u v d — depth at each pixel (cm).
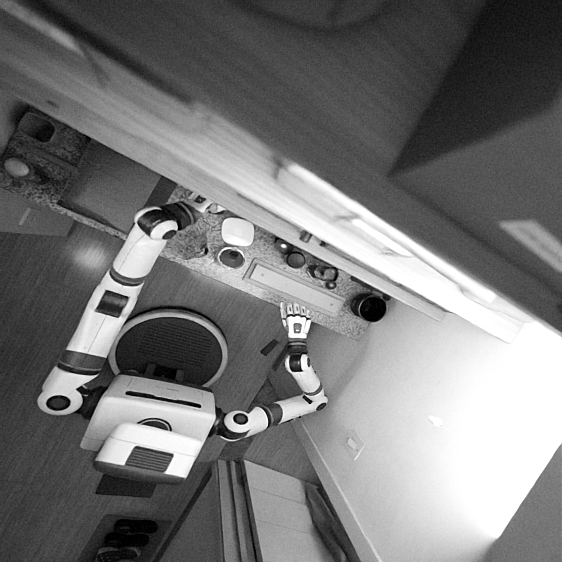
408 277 74.4
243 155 56.5
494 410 86.5
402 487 98.2
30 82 66.1
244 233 124.6
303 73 30.2
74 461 206.2
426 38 33.3
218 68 27.9
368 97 32.8
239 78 28.6
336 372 162.0
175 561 211.8
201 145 53.9
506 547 69.7
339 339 176.1
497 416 85.1
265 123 30.2
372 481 108.9
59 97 68.1
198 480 239.2
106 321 97.2
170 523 239.6
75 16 24.8
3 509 199.1
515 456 76.9
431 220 38.9
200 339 189.9
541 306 49.3
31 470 199.0
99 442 98.0
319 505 245.0
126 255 86.1
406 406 112.8
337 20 23.2
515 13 27.9
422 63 33.8
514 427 80.3
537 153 21.5
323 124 32.0
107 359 197.9
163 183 113.9
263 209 85.4
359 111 32.8
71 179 102.5
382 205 36.2
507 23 28.3
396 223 37.5
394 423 113.5
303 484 265.7
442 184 31.8
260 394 238.4
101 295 93.1
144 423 100.3
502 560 69.1
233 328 219.6
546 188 25.6
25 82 65.8
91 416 98.8
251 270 130.7
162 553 235.6
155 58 26.3
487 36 30.5
